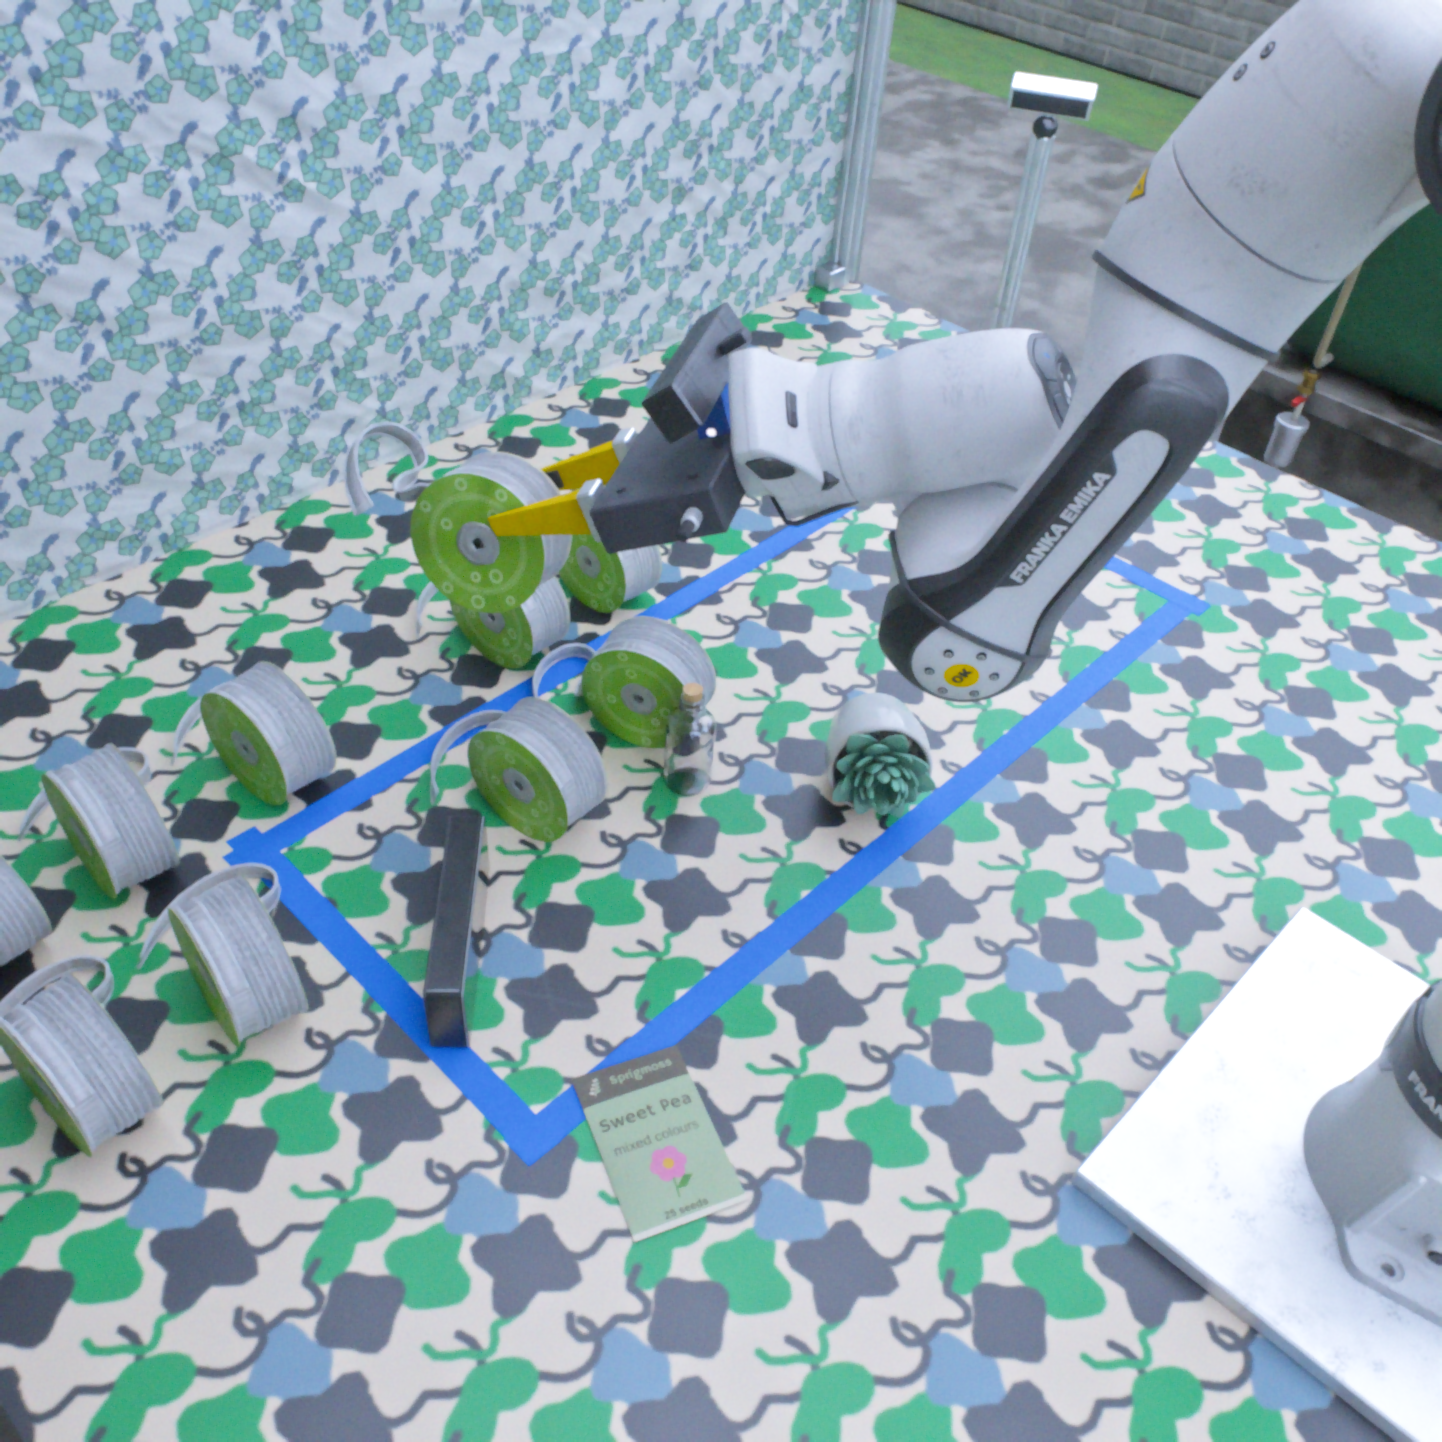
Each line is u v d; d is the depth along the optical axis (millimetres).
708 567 1298
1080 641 1246
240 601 1218
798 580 1291
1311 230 596
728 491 801
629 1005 918
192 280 1139
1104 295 666
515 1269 778
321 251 1214
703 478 789
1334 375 2513
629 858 1017
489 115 1269
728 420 810
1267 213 596
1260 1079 885
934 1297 780
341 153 1178
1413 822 1095
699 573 1290
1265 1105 871
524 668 1172
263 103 1103
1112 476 672
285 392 1266
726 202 1572
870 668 1200
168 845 932
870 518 1378
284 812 1031
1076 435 672
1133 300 646
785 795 1076
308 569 1259
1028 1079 893
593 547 1192
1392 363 2369
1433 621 1302
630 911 979
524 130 1308
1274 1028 916
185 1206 795
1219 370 644
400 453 1409
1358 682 1225
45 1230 779
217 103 1075
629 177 1440
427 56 1189
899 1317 771
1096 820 1075
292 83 1112
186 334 1161
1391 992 945
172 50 1029
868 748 1010
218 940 821
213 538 1287
